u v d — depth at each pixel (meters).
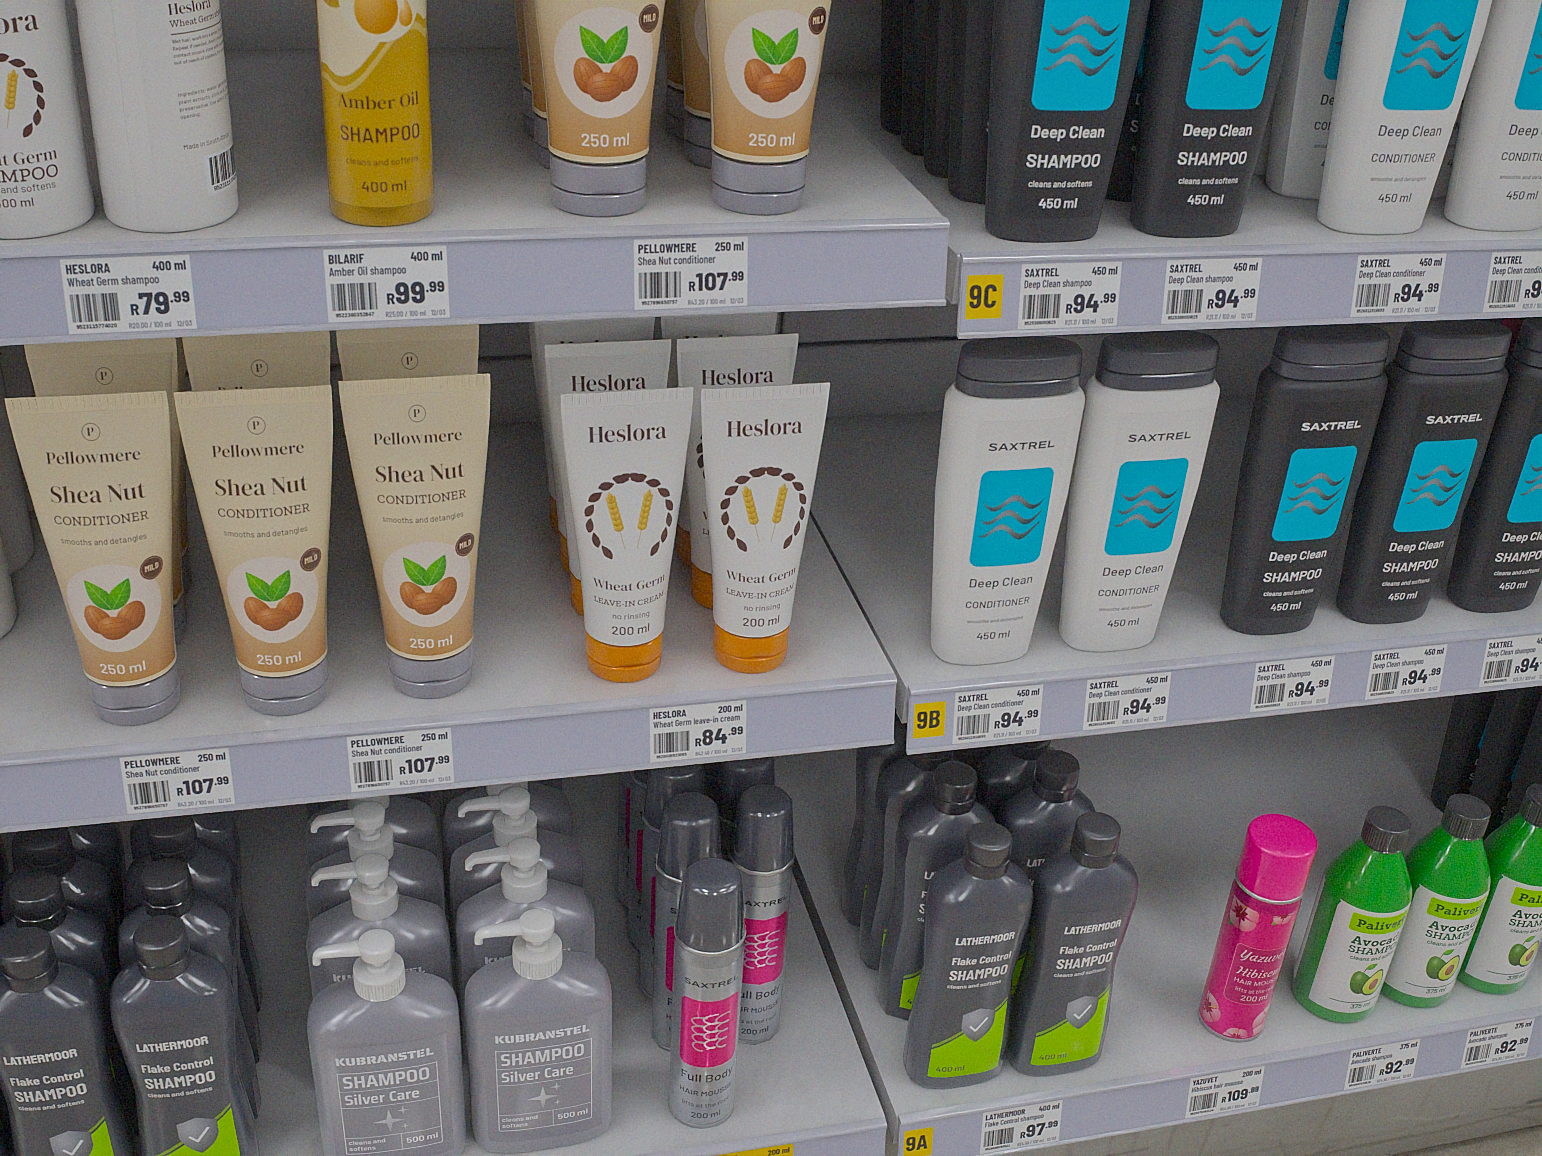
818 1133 1.115
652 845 1.141
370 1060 1.008
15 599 1.052
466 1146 1.089
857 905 1.281
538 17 0.817
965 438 0.982
